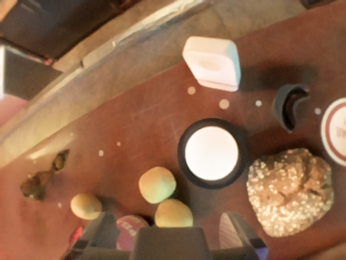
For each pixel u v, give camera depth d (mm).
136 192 315
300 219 192
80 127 379
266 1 295
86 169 360
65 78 818
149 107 325
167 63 351
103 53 746
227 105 279
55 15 1494
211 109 287
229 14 318
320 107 229
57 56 2085
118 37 728
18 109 1197
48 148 412
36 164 426
